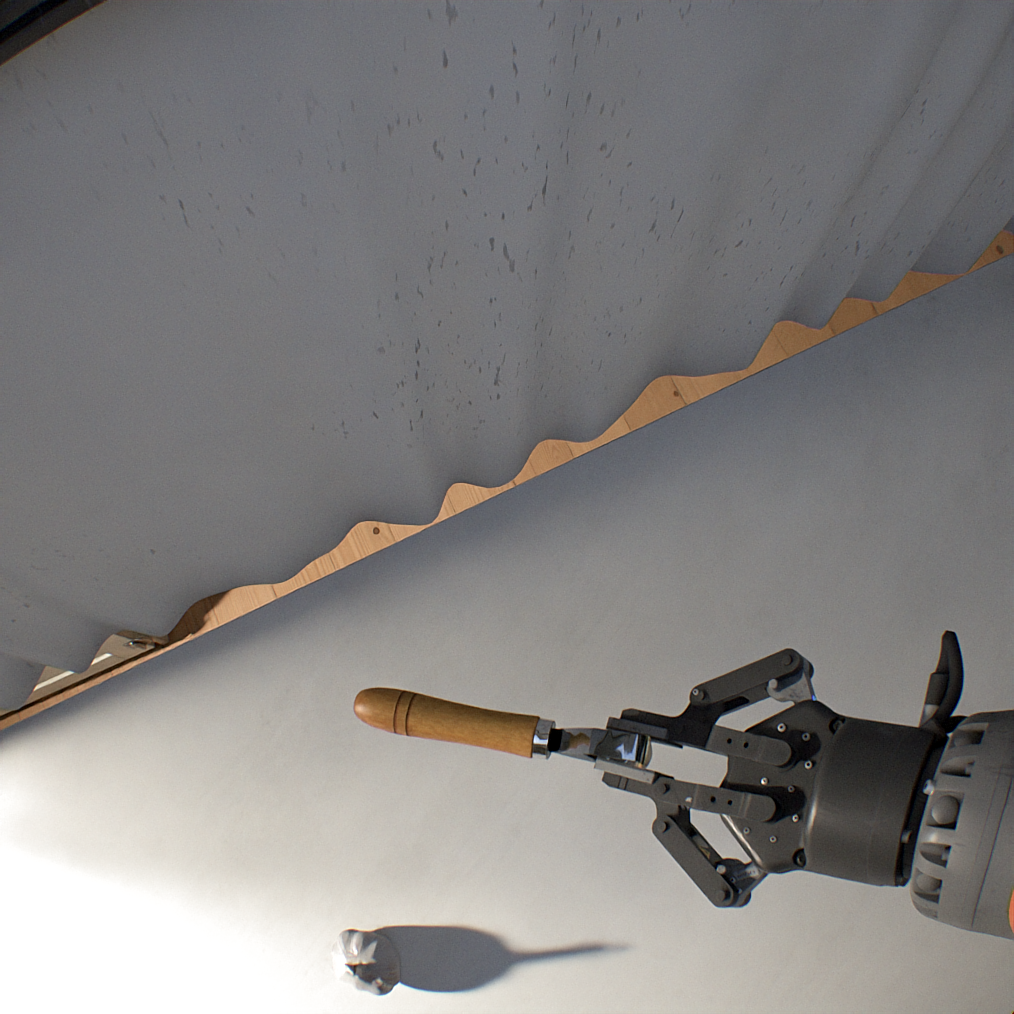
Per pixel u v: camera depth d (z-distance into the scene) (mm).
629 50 331
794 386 795
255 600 1575
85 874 683
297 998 657
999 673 721
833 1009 644
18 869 681
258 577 727
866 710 717
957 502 765
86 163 249
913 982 645
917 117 509
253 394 454
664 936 671
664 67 346
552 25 282
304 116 274
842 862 344
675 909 677
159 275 323
